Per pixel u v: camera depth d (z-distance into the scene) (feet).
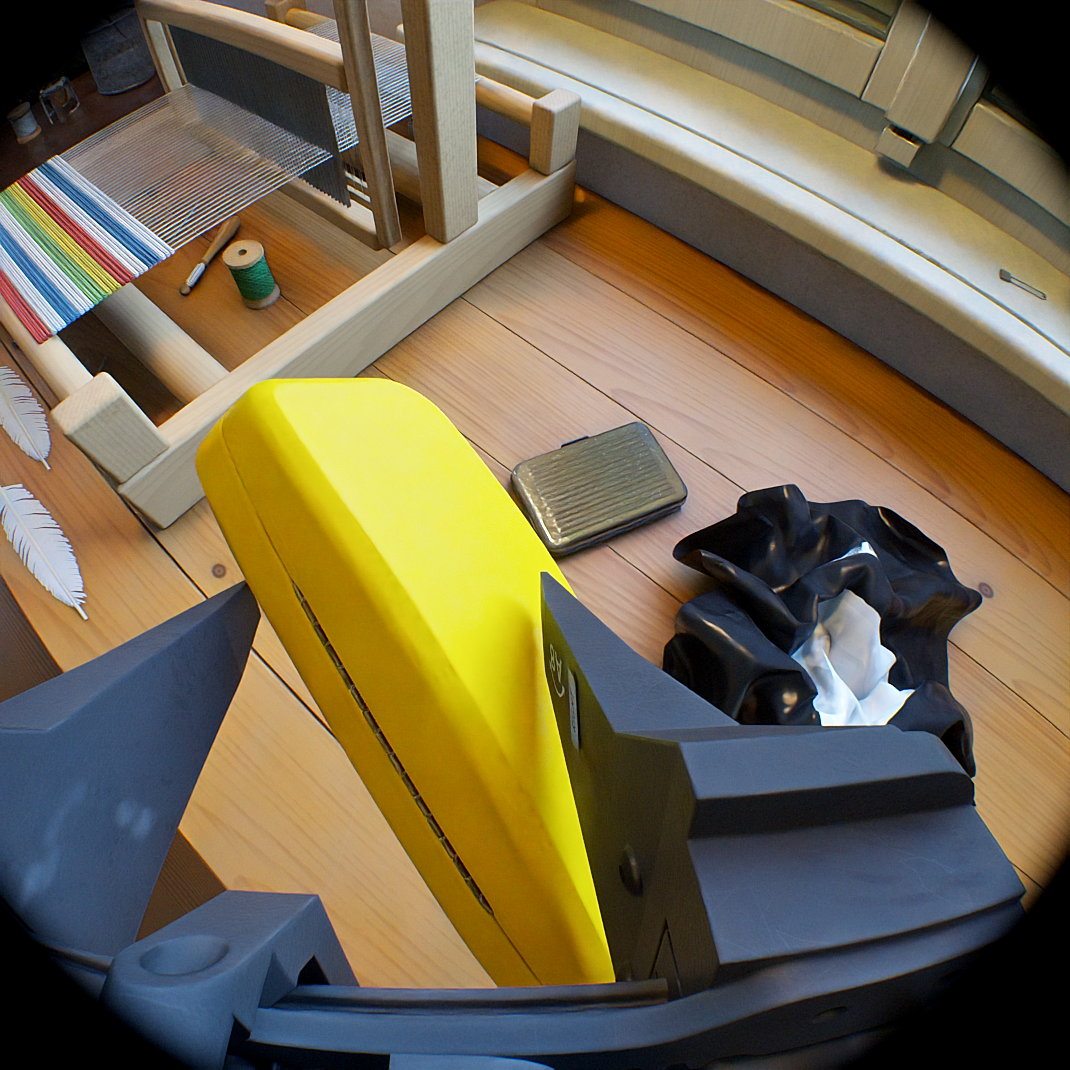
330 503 0.345
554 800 0.351
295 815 1.004
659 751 0.181
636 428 1.336
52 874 0.218
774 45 1.404
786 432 1.422
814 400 1.472
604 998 0.170
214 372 1.234
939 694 0.940
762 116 1.517
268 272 1.498
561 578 0.493
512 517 0.485
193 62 1.397
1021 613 1.221
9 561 1.195
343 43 0.973
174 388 1.242
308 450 0.354
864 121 1.425
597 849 0.278
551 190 1.592
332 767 1.046
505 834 0.333
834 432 1.428
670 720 0.236
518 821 0.331
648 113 1.486
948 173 1.365
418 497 0.401
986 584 1.253
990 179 1.293
